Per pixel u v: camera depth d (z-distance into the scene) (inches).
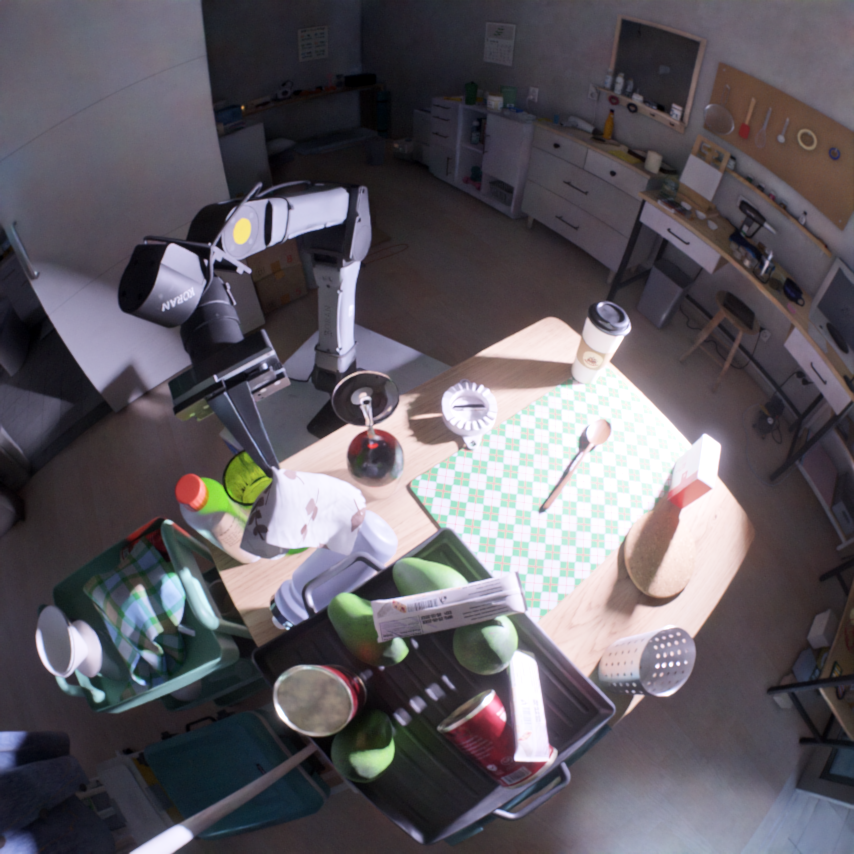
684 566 22.17
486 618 14.07
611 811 28.29
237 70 90.90
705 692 37.49
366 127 144.80
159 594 18.80
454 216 97.31
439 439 27.62
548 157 74.11
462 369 30.99
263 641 19.80
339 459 26.56
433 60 92.74
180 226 47.05
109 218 36.83
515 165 83.61
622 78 52.84
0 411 60.20
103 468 54.89
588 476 26.21
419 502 25.13
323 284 23.50
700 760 30.34
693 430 62.99
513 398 29.67
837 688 22.25
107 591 16.65
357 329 38.08
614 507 24.96
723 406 66.49
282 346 70.16
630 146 67.62
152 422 60.55
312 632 16.27
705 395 67.73
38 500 49.27
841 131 21.11
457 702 14.72
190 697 25.59
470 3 63.16
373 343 37.11
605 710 13.83
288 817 21.96
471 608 14.25
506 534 23.99
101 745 27.40
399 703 14.64
